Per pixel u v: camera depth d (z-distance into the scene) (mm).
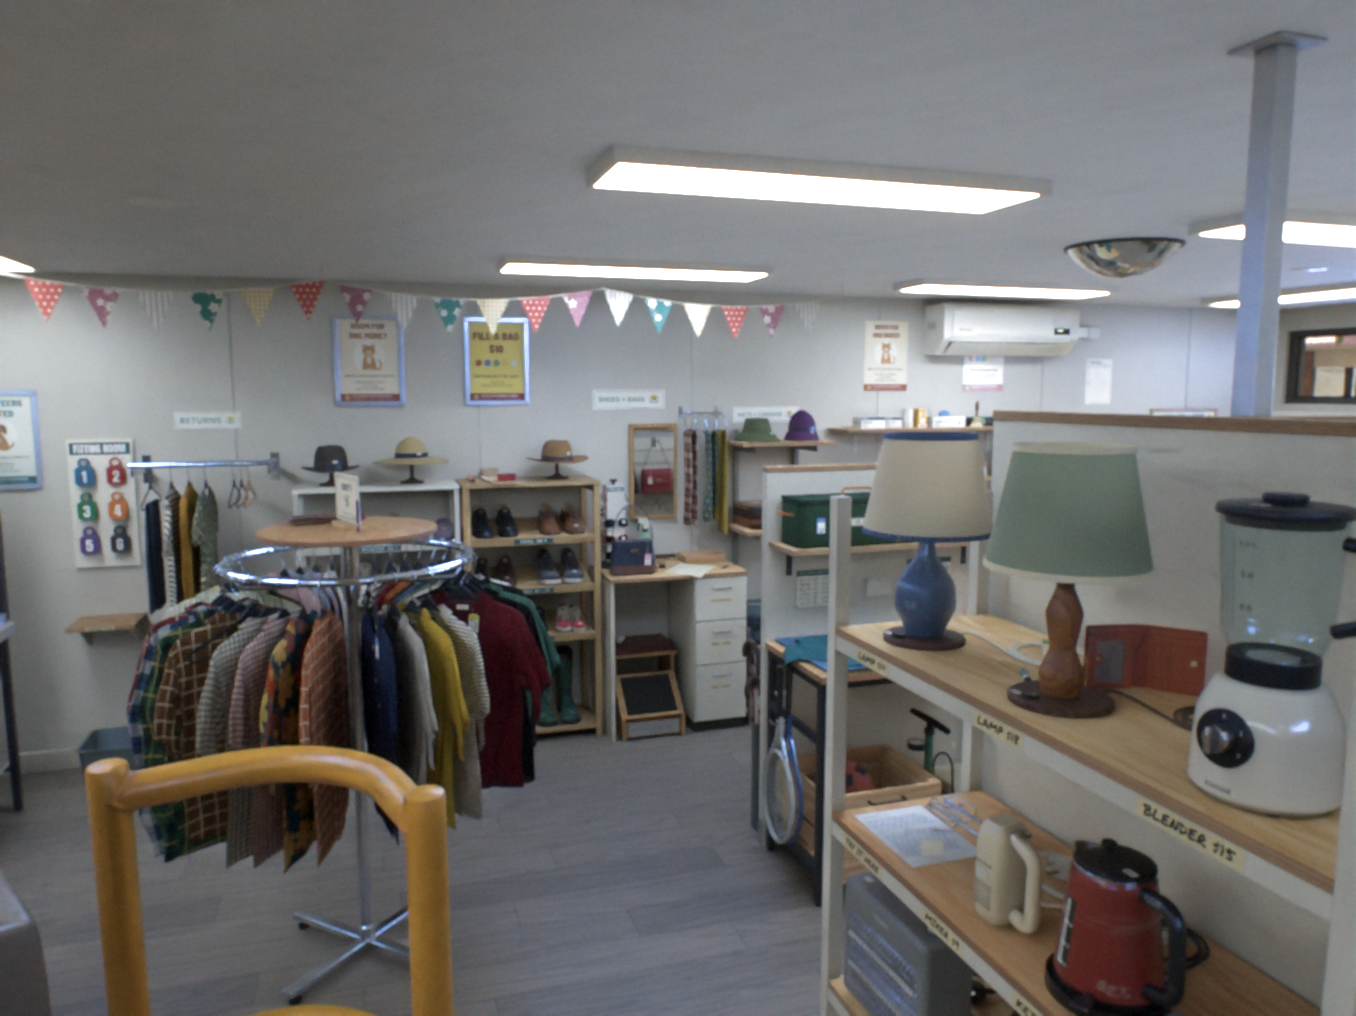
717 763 4680
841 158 2261
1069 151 2193
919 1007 1806
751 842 3860
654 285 4999
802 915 3321
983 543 2113
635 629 5434
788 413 5559
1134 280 4780
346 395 4806
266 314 4653
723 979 2960
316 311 4721
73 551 4516
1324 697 1110
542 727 4988
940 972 1797
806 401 5594
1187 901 1663
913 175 2366
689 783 4442
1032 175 2439
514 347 5035
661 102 1819
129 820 1962
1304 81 1689
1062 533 1398
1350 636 1069
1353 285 4870
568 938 3183
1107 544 1385
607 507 5109
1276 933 1496
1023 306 5744
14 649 4488
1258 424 1490
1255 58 1524
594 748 4879
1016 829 1617
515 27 1440
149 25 1424
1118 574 1384
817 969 3010
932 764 3683
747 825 4011
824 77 1674
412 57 1569
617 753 4811
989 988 2058
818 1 1345
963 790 2202
